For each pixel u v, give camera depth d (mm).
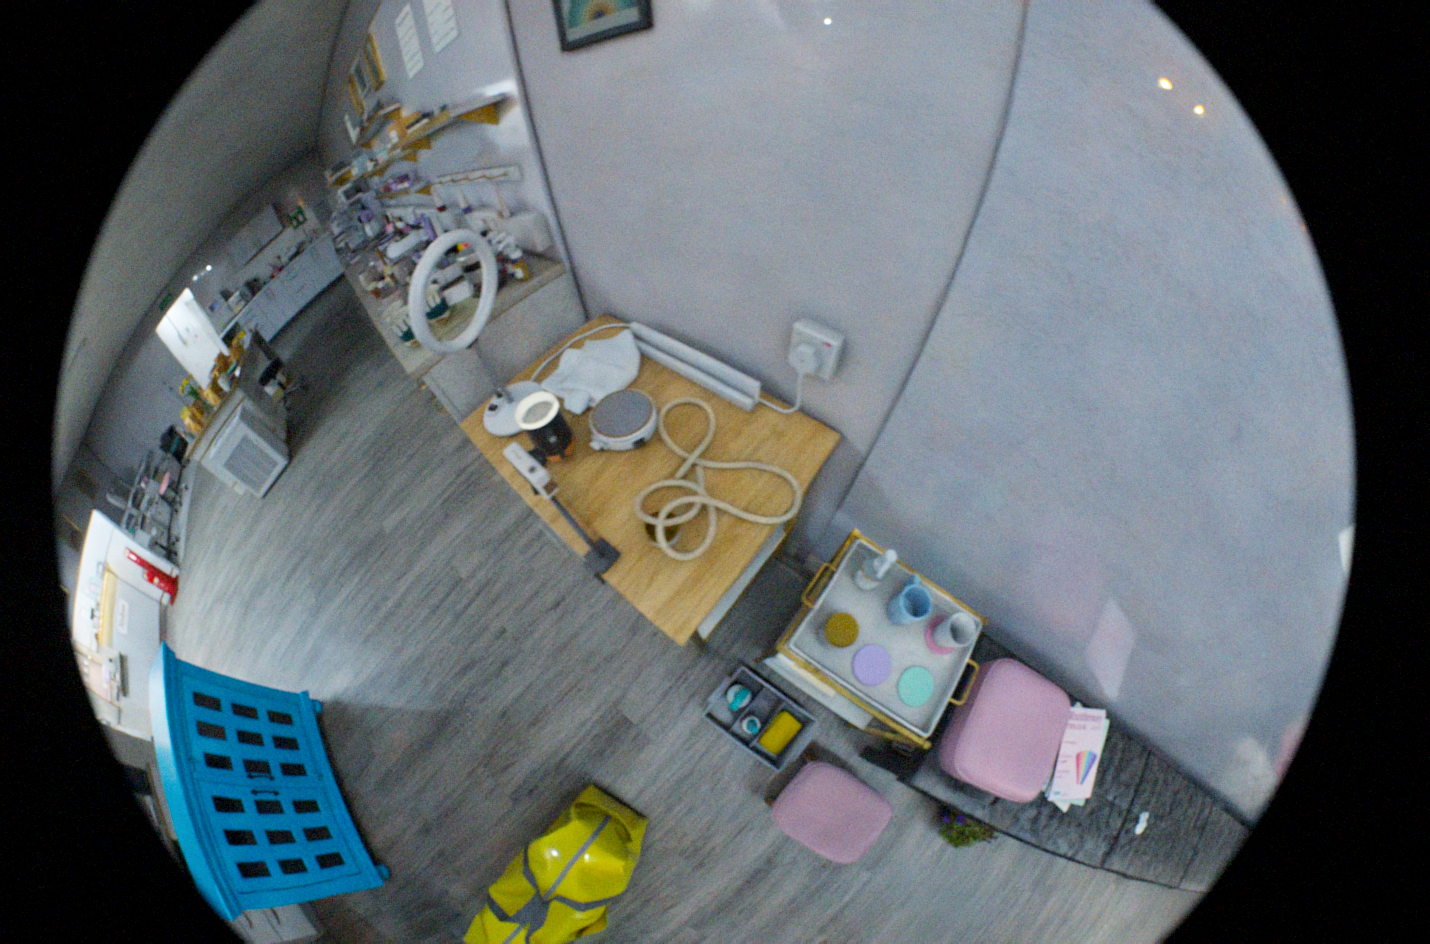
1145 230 149
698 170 503
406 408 1961
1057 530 491
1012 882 554
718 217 560
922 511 736
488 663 1200
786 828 748
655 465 732
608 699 1143
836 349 581
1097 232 201
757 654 1209
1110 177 146
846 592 793
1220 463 177
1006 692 627
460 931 538
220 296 2109
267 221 2276
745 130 401
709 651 1223
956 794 582
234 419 1292
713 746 1051
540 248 869
